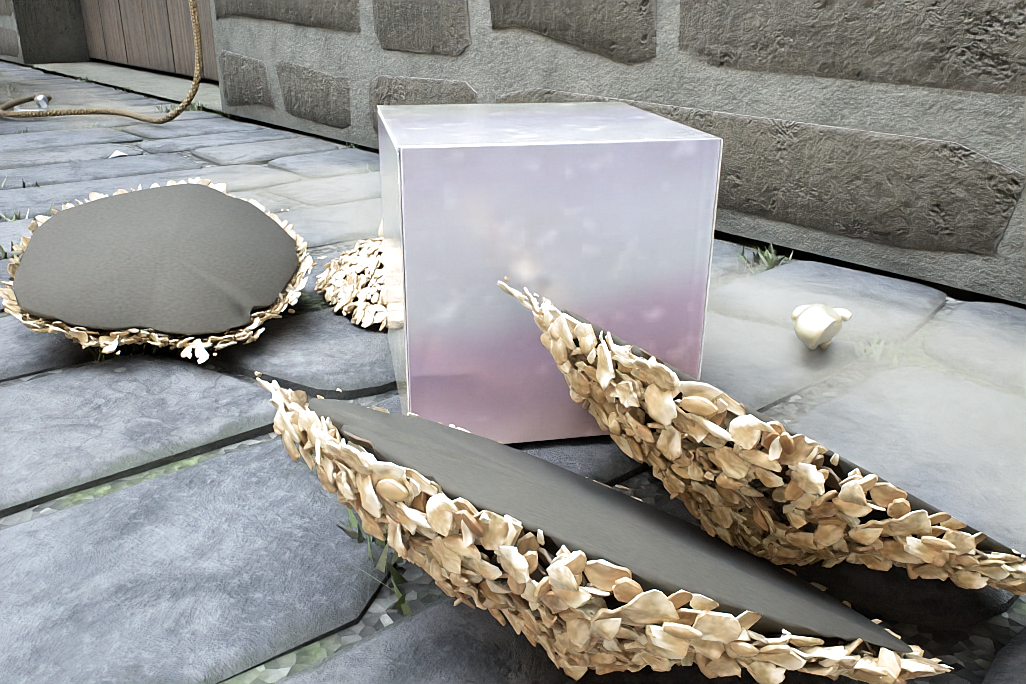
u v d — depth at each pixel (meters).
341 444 0.154
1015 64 0.423
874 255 0.502
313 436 0.174
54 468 0.289
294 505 0.272
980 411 0.338
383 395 0.359
